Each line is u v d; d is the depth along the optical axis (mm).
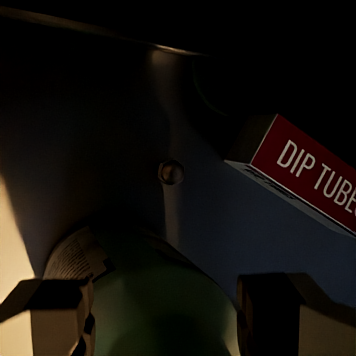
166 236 312
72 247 249
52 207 284
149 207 306
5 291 280
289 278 87
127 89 292
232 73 315
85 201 290
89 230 263
